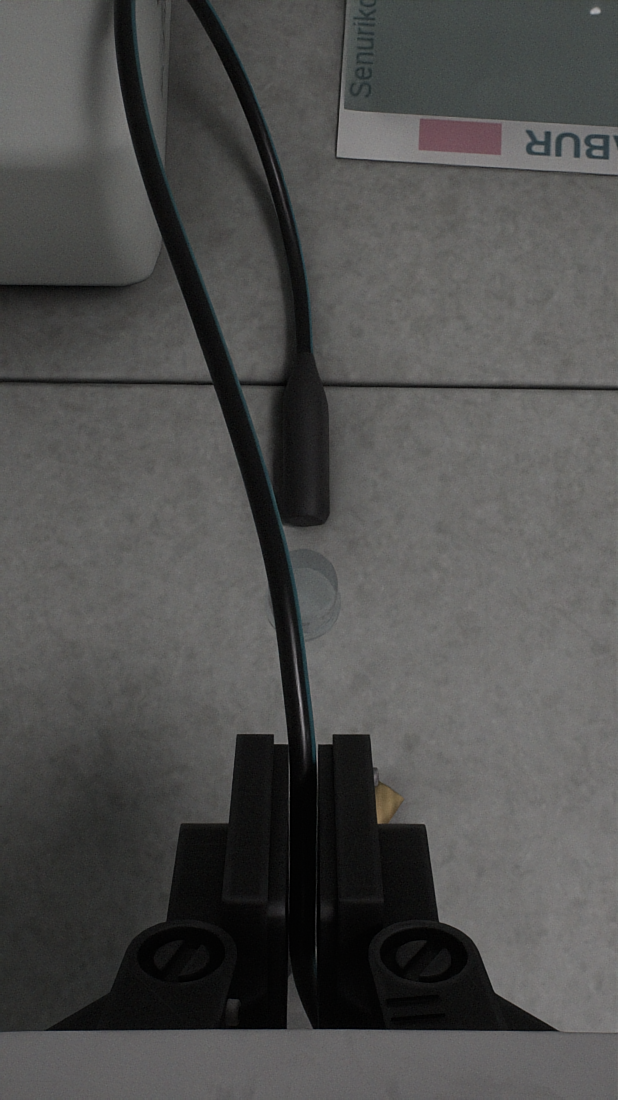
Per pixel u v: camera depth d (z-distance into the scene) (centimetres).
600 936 27.8
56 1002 27.4
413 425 30.3
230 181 31.7
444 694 28.9
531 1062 11.8
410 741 28.7
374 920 16.0
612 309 31.0
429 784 28.5
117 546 29.6
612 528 29.8
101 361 30.6
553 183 31.7
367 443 30.2
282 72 32.3
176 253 21.2
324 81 32.3
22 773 28.5
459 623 29.3
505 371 30.6
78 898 27.9
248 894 16.0
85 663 29.0
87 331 30.8
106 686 28.9
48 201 25.9
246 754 18.8
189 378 30.6
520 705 28.9
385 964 15.6
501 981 27.6
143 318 30.9
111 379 30.6
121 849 28.1
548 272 31.2
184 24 32.6
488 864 28.1
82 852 28.1
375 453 30.2
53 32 24.6
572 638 29.3
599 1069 11.8
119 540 29.7
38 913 27.8
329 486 30.0
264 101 32.2
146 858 28.1
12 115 24.3
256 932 16.0
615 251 31.4
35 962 27.6
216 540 29.7
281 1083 11.6
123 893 27.9
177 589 29.4
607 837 28.3
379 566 29.6
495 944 27.8
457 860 28.2
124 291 31.0
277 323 30.9
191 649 29.1
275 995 16.5
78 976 27.6
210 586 29.4
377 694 28.9
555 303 31.0
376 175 31.7
